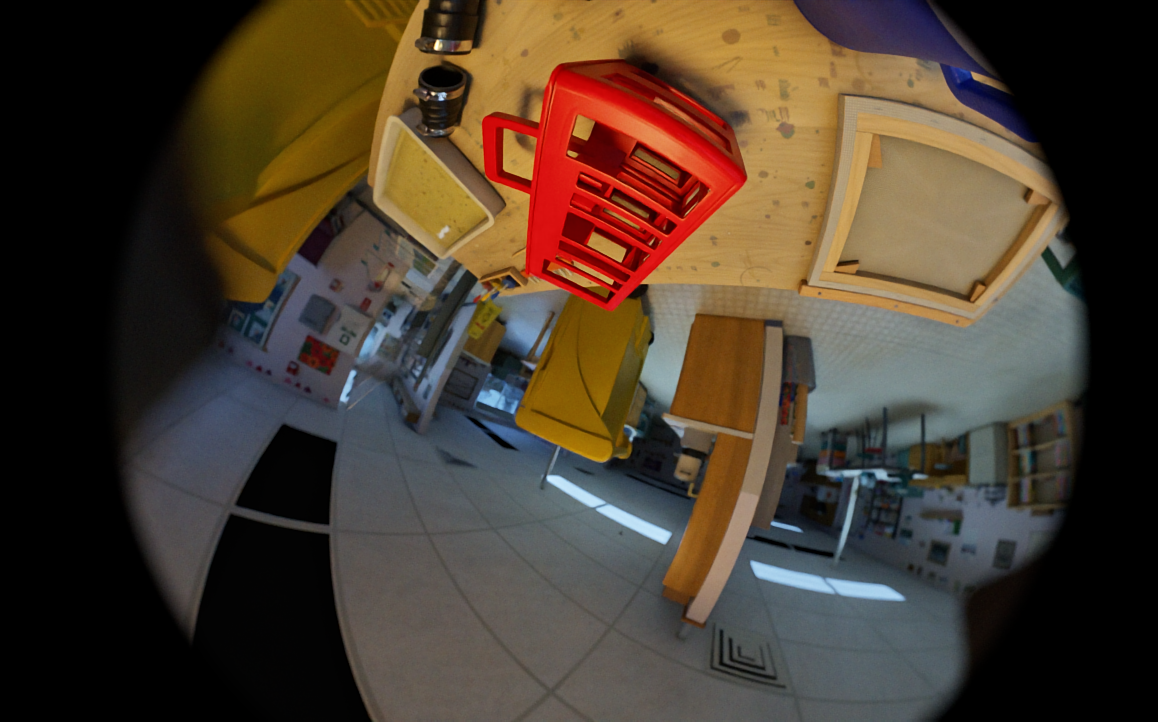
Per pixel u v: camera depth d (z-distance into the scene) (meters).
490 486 2.265
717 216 0.279
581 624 0.770
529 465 3.921
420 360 3.707
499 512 1.783
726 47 0.069
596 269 0.264
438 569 0.772
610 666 0.500
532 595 0.903
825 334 1.124
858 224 0.152
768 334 1.287
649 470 9.172
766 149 0.154
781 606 0.937
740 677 0.352
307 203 0.260
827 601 0.819
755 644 0.574
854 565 1.395
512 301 2.799
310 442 0.876
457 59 0.109
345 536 0.543
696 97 0.135
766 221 0.243
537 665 0.435
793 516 5.419
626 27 0.077
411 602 0.478
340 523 0.584
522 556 1.268
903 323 0.614
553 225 0.213
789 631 0.611
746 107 0.121
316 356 1.323
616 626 0.801
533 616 0.737
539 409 1.351
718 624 0.821
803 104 0.083
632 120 0.094
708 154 0.099
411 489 1.352
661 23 0.065
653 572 1.531
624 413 1.860
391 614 0.359
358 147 0.310
